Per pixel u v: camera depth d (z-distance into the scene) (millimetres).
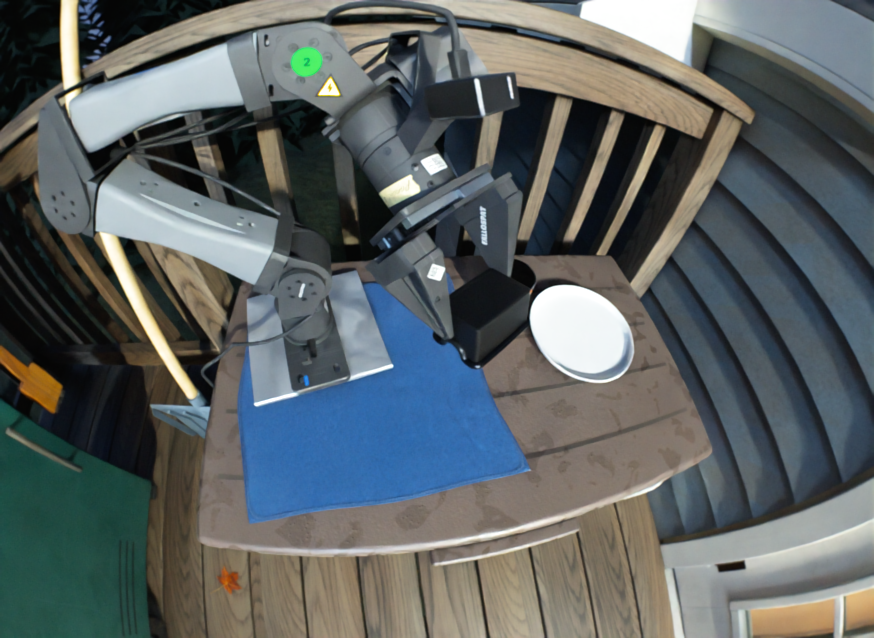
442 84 153
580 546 672
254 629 480
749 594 280
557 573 624
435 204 226
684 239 644
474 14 277
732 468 467
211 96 160
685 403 384
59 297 565
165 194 220
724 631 284
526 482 322
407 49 201
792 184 309
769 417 386
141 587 385
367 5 132
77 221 170
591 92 397
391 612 560
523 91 1389
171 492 669
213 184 479
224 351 384
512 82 156
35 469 238
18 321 574
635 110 417
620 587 572
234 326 431
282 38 148
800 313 329
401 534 282
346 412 365
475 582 619
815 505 210
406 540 278
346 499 300
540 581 613
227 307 679
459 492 314
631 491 309
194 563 554
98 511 368
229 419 343
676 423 364
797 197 304
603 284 536
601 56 347
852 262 199
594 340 446
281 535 267
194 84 148
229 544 250
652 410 379
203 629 431
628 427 363
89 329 698
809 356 303
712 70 408
